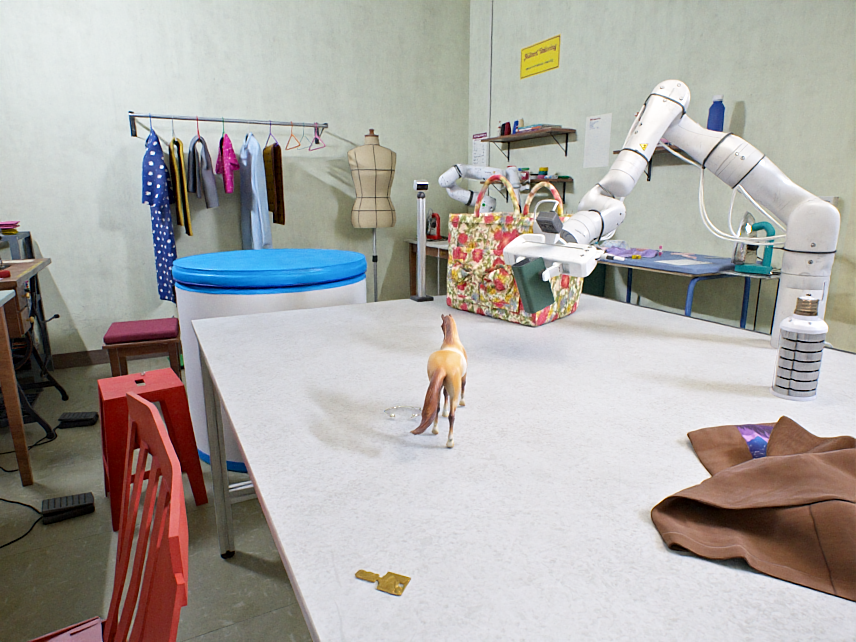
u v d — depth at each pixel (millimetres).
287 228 3952
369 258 4295
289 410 880
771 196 1218
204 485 1942
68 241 3352
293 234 3981
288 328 1420
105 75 3268
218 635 1367
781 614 451
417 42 4117
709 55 2544
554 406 895
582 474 677
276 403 909
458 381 736
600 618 447
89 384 3181
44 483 2089
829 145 2141
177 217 3331
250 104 3670
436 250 3886
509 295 1456
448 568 507
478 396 940
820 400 920
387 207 3880
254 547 1708
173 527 497
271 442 766
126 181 3429
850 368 1089
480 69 4221
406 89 4153
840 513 505
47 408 2823
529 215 1717
